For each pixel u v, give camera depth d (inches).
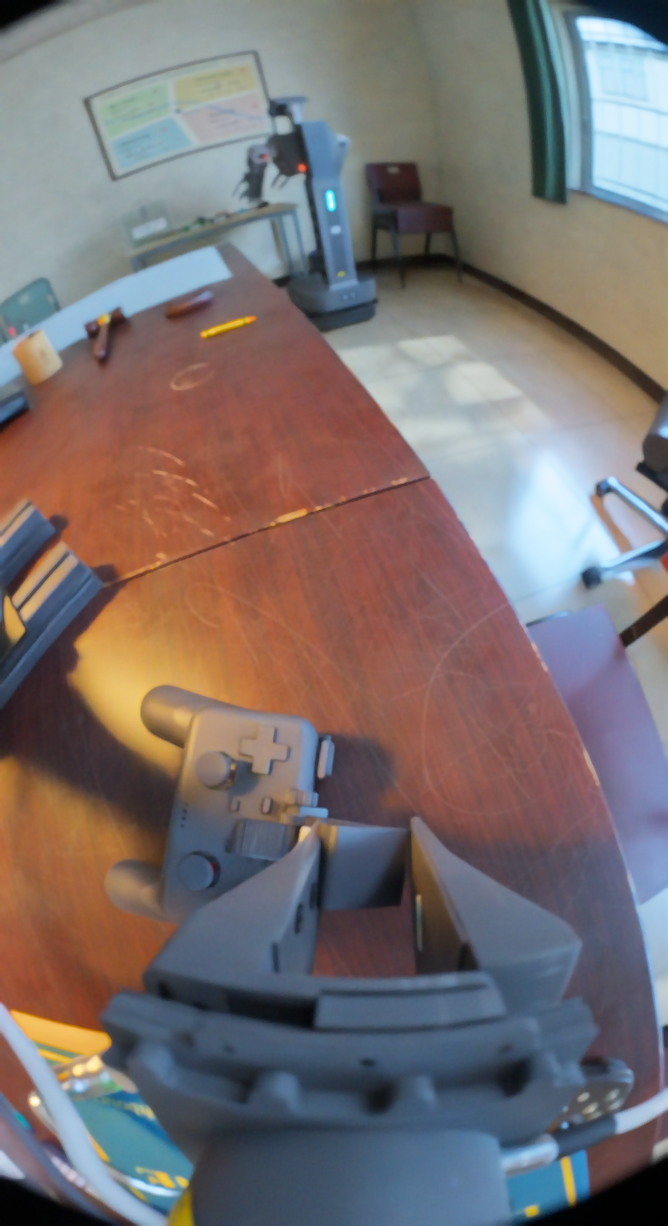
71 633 12.19
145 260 80.55
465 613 10.45
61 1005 6.04
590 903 6.27
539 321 73.70
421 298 84.18
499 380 61.70
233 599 11.78
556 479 49.00
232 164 62.42
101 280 80.51
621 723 16.98
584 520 45.17
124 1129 3.20
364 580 11.41
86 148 43.31
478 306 79.40
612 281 49.29
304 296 70.94
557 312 69.70
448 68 31.40
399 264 82.88
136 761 9.80
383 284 92.32
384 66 36.25
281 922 2.58
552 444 52.37
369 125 56.41
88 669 11.41
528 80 19.54
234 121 49.97
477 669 9.67
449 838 7.86
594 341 63.89
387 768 8.89
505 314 76.25
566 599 40.64
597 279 52.62
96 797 9.40
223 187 68.19
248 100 44.45
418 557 11.50
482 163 55.50
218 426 16.23
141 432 17.26
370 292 71.88
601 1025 4.21
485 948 2.00
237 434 15.68
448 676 9.72
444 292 85.65
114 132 42.16
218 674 10.70
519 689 9.22
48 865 8.45
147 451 16.32
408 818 8.25
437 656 10.01
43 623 11.70
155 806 9.14
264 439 15.21
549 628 20.29
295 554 12.21
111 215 64.75
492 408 57.85
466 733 8.97
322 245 61.03
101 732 10.33
